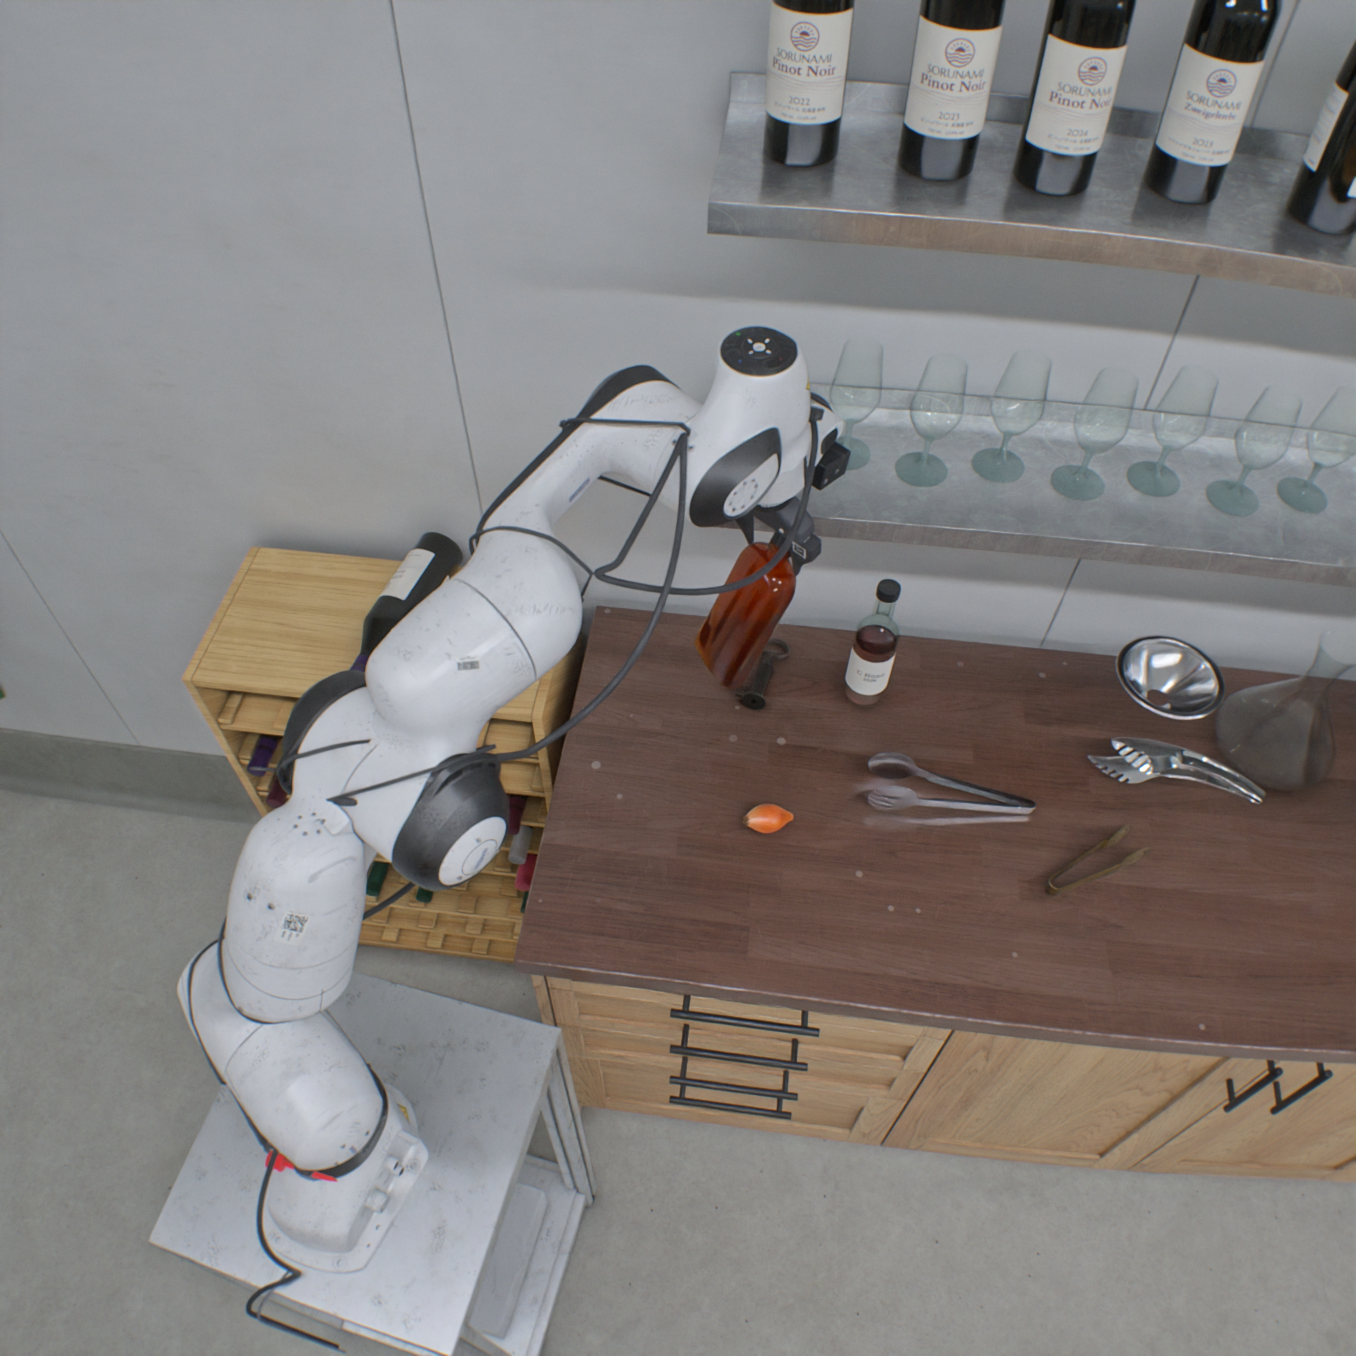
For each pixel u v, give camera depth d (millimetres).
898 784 1544
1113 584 1625
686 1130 2130
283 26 1126
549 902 1429
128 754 2459
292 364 1505
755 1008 1503
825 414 1069
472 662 805
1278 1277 1917
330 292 1401
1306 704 1632
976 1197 2044
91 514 1818
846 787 1541
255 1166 1238
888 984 1356
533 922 1411
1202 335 1276
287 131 1228
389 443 1598
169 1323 1885
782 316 1339
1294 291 1207
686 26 1083
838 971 1367
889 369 1379
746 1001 1378
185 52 1158
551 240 1300
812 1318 1912
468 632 806
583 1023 1649
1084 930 1401
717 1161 2093
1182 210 1000
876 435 1389
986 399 1391
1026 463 1352
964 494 1317
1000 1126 1806
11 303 1473
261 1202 1084
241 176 1281
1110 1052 1482
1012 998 1344
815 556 1137
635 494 1610
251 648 1632
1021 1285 1937
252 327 1462
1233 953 1377
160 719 2329
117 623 2064
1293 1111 1612
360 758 837
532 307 1378
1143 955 1378
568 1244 1875
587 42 1109
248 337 1477
